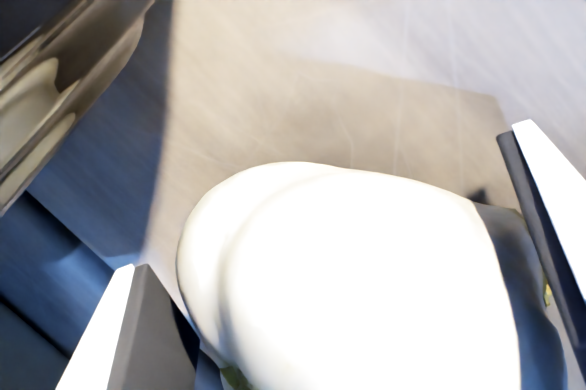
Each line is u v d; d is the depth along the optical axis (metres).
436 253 0.079
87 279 0.134
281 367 0.079
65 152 0.117
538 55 0.091
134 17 0.069
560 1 0.086
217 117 0.107
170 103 0.107
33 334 0.142
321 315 0.076
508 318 0.079
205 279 0.088
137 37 0.080
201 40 0.100
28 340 0.141
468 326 0.076
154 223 0.121
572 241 0.071
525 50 0.091
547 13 0.088
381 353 0.075
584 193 0.076
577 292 0.069
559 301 0.069
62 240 0.132
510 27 0.090
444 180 0.104
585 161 0.097
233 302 0.081
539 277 0.098
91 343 0.090
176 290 0.129
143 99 0.108
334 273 0.076
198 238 0.089
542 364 0.078
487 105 0.096
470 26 0.091
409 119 0.100
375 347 0.075
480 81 0.095
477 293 0.079
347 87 0.099
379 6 0.092
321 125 0.104
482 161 0.101
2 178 0.061
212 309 0.088
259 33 0.098
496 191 0.103
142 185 0.117
